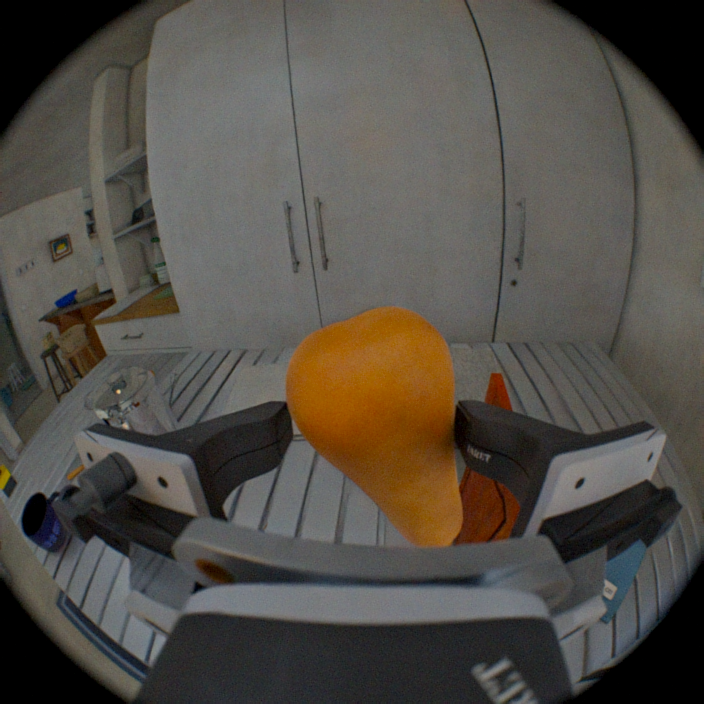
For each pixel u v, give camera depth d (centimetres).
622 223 52.2
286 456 45.3
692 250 25.8
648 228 44.2
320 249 72.4
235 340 95.9
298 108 54.3
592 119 36.9
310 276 80.4
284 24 36.4
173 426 40.6
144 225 113.1
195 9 24.6
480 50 35.6
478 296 76.3
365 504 35.4
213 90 50.1
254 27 36.3
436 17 30.6
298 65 46.2
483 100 45.9
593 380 48.4
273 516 34.5
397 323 9.4
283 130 58.2
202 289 86.7
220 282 84.7
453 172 59.4
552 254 65.0
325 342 9.6
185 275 84.6
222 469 8.5
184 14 25.1
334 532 32.1
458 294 77.0
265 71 47.3
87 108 75.2
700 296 26.3
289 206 69.3
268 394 56.0
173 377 67.1
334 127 56.9
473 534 21.5
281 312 87.8
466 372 51.0
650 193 37.0
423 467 9.4
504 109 45.8
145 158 90.3
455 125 52.0
